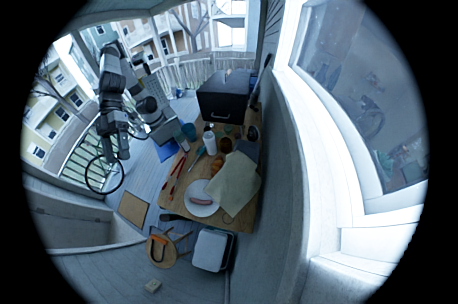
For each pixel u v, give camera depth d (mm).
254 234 460
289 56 384
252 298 160
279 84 378
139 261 443
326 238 95
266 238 308
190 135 608
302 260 86
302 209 134
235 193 488
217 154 631
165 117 645
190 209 450
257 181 512
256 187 510
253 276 244
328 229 102
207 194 501
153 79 504
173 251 537
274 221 295
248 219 433
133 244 619
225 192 491
